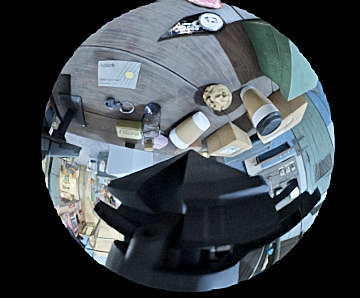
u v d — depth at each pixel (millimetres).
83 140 1259
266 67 75
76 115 101
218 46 75
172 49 80
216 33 53
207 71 122
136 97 148
